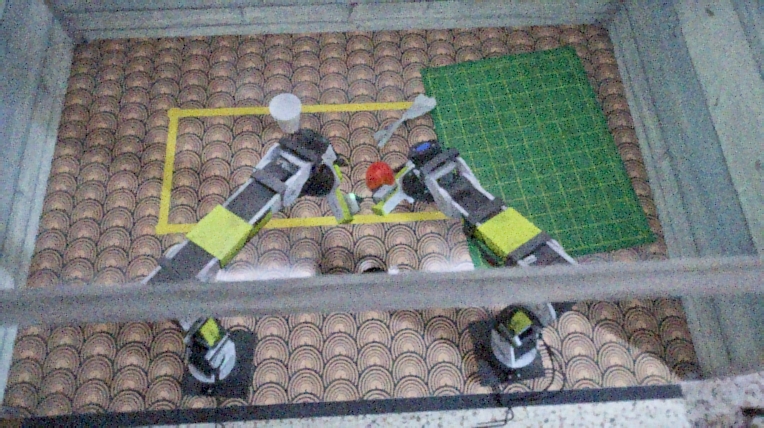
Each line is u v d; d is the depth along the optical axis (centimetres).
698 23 114.9
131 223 130.8
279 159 138.0
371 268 119.1
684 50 120.1
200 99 144.8
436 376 117.9
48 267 126.4
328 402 115.8
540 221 131.9
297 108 137.6
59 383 116.4
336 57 150.6
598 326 122.5
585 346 120.7
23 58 127.3
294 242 129.4
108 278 125.5
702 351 118.1
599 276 35.6
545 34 154.5
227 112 143.3
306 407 115.4
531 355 111.7
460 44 152.8
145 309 34.0
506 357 111.4
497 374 116.7
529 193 134.8
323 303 34.2
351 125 142.2
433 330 121.7
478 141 140.4
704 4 112.7
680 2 120.9
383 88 146.8
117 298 34.7
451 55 151.3
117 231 130.0
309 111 143.7
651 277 35.6
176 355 119.0
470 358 119.4
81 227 130.3
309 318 122.4
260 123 142.1
